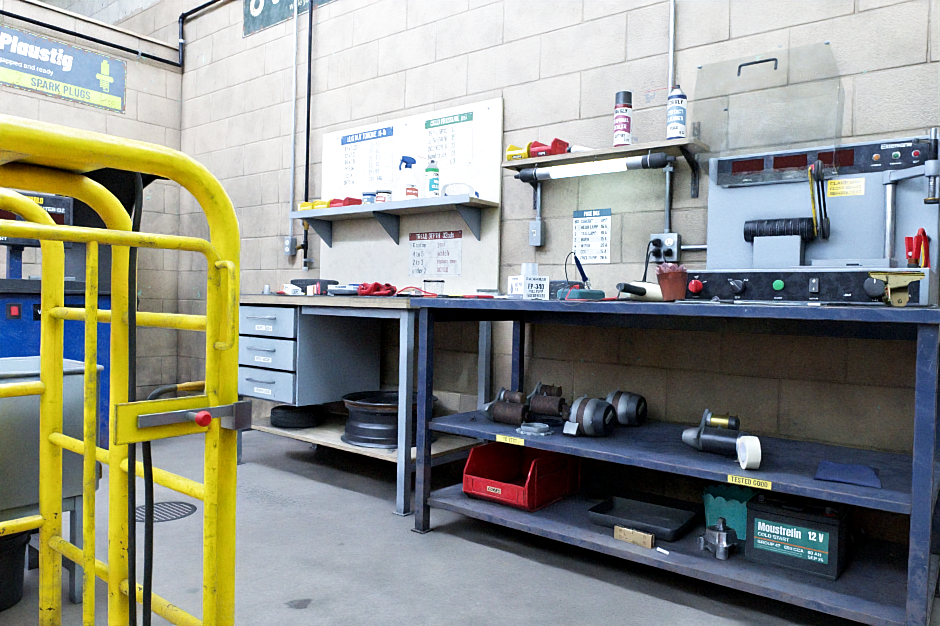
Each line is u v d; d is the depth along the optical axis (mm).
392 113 3493
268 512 2626
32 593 1860
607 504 2328
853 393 2186
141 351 4628
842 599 1661
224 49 4465
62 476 1760
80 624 1695
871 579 1787
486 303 2221
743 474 1779
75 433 1783
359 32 3649
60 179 1247
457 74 3223
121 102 4466
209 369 1072
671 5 2542
